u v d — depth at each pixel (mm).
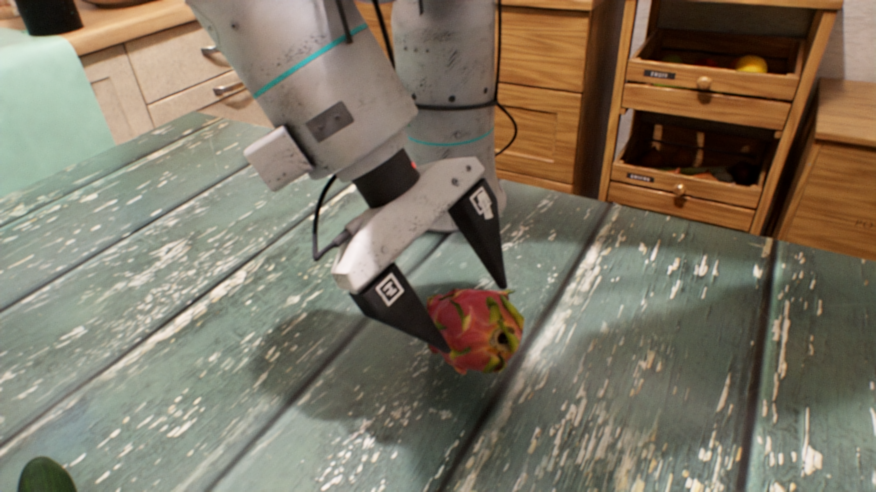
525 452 469
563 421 492
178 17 1263
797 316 582
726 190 1340
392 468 464
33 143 1053
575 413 498
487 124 697
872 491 426
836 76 1384
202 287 674
